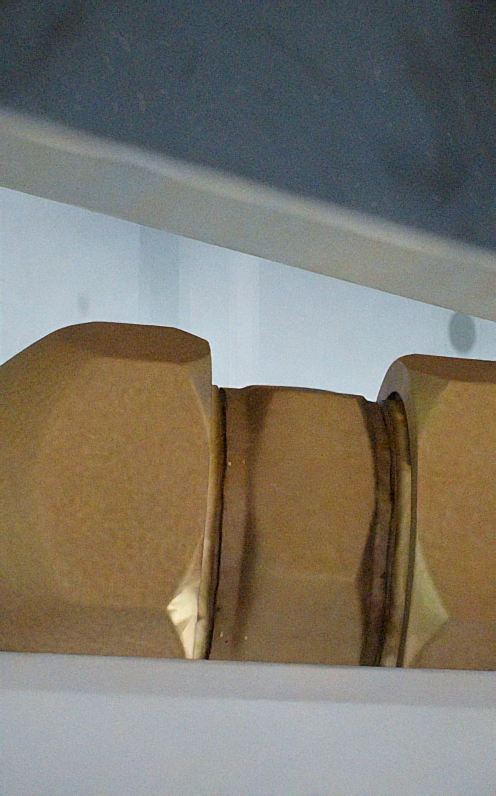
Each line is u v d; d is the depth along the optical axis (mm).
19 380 179
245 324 376
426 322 401
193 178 299
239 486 177
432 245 317
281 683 147
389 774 139
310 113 314
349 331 390
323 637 177
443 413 178
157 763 139
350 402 182
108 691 145
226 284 375
